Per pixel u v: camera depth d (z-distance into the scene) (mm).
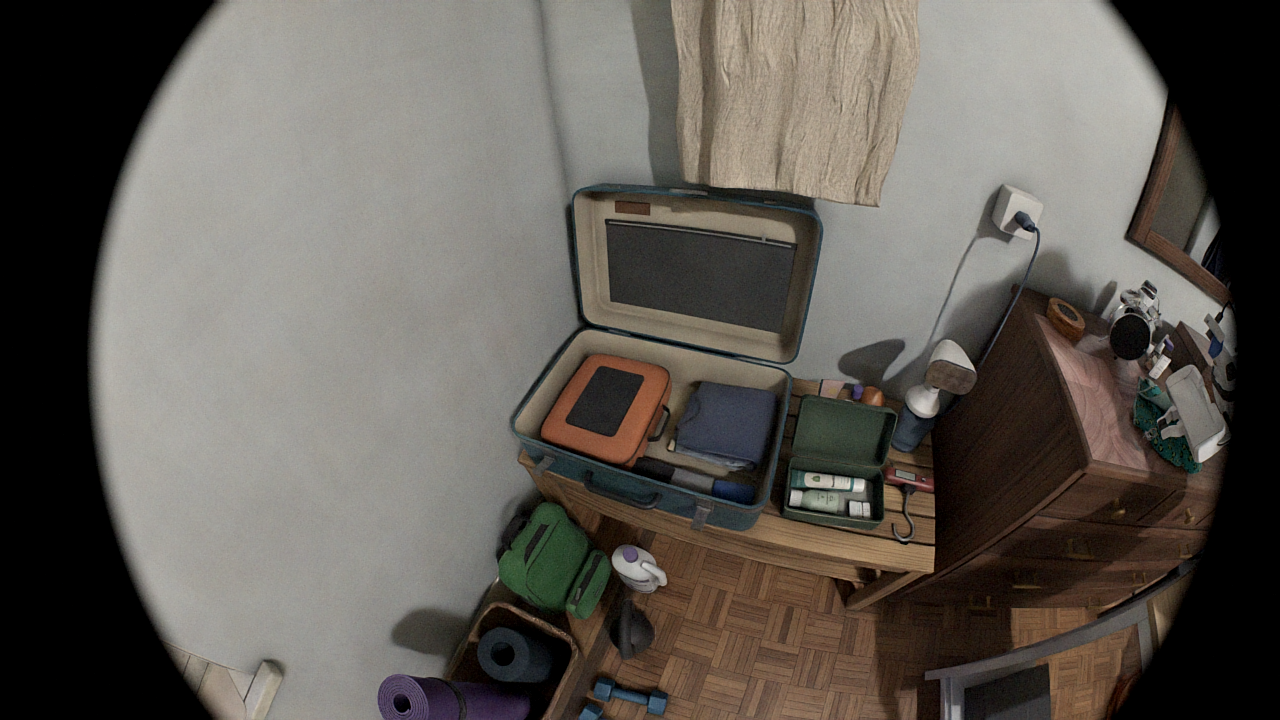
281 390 365
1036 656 382
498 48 558
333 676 403
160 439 183
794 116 510
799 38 420
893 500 757
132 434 142
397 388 579
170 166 144
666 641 951
